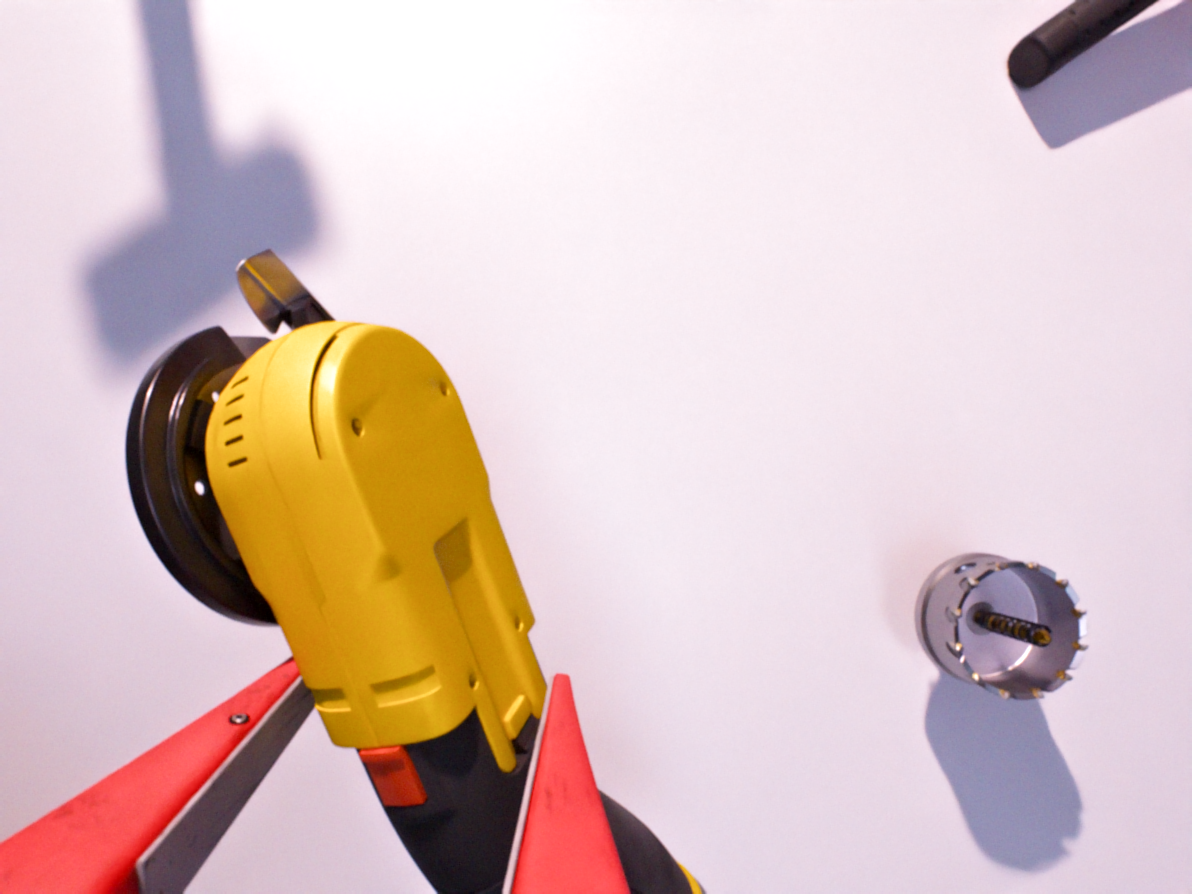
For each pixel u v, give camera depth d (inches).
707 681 15.48
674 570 15.55
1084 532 15.94
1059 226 16.22
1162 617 15.92
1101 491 15.99
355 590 5.93
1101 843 15.65
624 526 15.55
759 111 16.06
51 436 15.17
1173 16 16.54
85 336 15.29
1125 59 16.45
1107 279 16.21
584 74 15.95
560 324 15.69
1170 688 15.86
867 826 15.48
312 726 15.12
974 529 15.84
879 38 16.24
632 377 15.70
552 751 6.01
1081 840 15.64
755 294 15.88
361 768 15.13
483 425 15.53
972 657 13.76
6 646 14.96
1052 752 15.70
